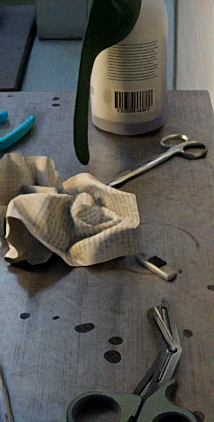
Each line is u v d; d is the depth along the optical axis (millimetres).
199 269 705
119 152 888
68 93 1023
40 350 620
